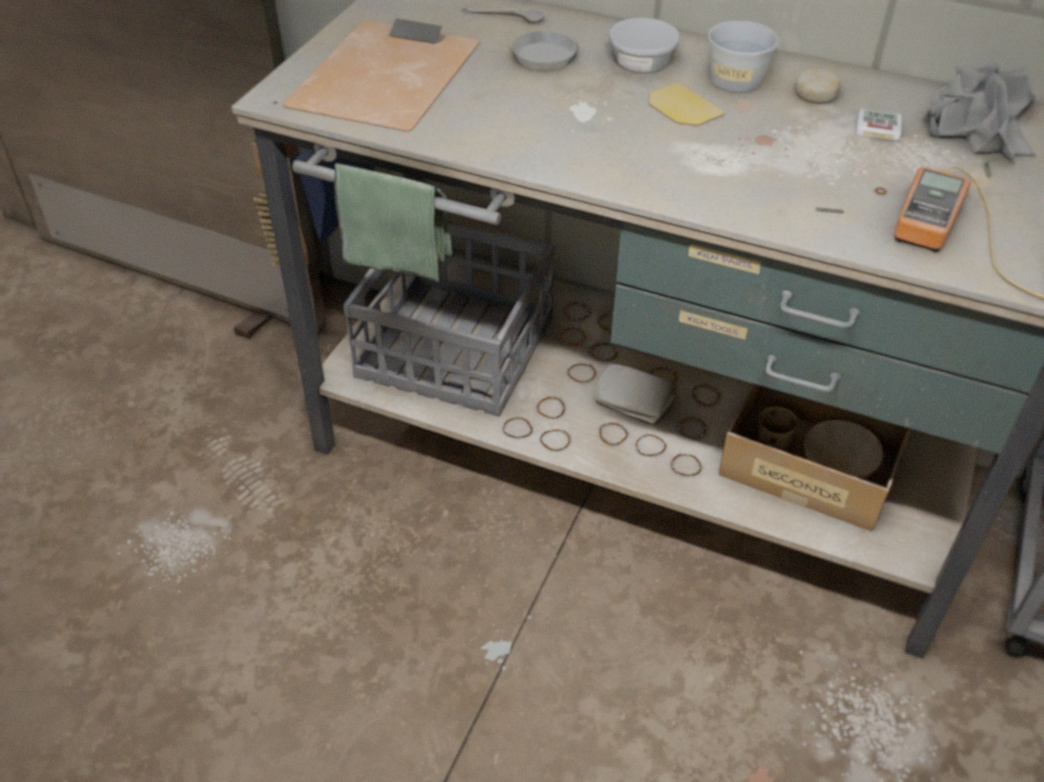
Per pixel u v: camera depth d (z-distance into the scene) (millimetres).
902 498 2065
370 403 2236
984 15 1766
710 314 1704
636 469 2114
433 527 2264
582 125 1756
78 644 2065
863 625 2101
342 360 2326
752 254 1597
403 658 2046
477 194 2450
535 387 2271
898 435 2114
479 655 2051
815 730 1947
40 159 2704
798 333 1664
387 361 2316
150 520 2274
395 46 1932
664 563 2202
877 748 1923
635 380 2204
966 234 1556
